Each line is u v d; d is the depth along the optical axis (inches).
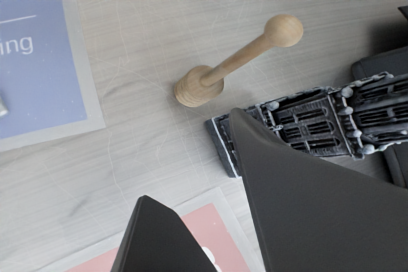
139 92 8.04
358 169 10.12
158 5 8.22
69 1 7.44
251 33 9.07
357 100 4.76
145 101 8.09
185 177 8.37
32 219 7.15
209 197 8.53
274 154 2.34
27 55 7.11
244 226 8.85
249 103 8.98
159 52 8.22
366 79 5.07
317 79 9.72
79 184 7.54
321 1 9.91
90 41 7.66
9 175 7.00
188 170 8.40
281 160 2.23
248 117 3.29
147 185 8.06
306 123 5.69
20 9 7.03
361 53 10.34
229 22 8.86
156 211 4.09
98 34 7.72
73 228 7.45
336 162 9.85
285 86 9.36
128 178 7.92
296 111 5.77
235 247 8.71
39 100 7.22
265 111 6.31
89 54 7.65
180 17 8.41
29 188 7.15
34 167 7.20
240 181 8.84
